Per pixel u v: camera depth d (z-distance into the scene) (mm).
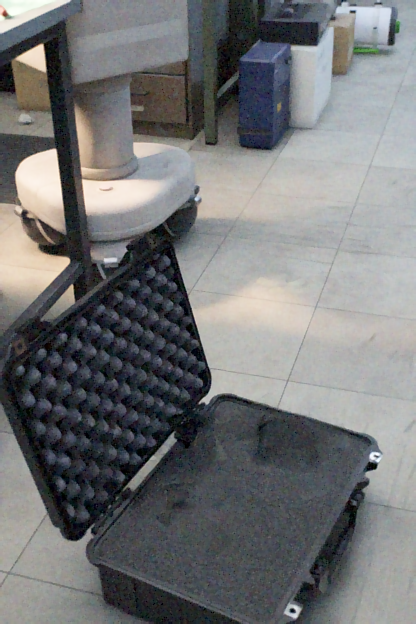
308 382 1830
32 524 1487
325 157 2971
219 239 2436
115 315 1338
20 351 1165
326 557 1377
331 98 3552
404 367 1870
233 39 3492
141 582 1219
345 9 4075
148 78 3058
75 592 1357
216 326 2033
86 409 1305
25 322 1182
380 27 4040
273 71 2889
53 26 1688
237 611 1173
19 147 3120
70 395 1271
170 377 1501
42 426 1200
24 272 2290
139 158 2284
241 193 2717
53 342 1236
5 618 1317
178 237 2453
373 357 1906
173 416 1507
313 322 2039
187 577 1226
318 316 2062
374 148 3036
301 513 1331
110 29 1859
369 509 1500
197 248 2390
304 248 2375
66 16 1667
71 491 1261
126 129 2126
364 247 2372
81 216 1942
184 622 1242
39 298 1852
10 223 2561
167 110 3102
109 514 1329
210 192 2729
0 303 2151
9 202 2689
